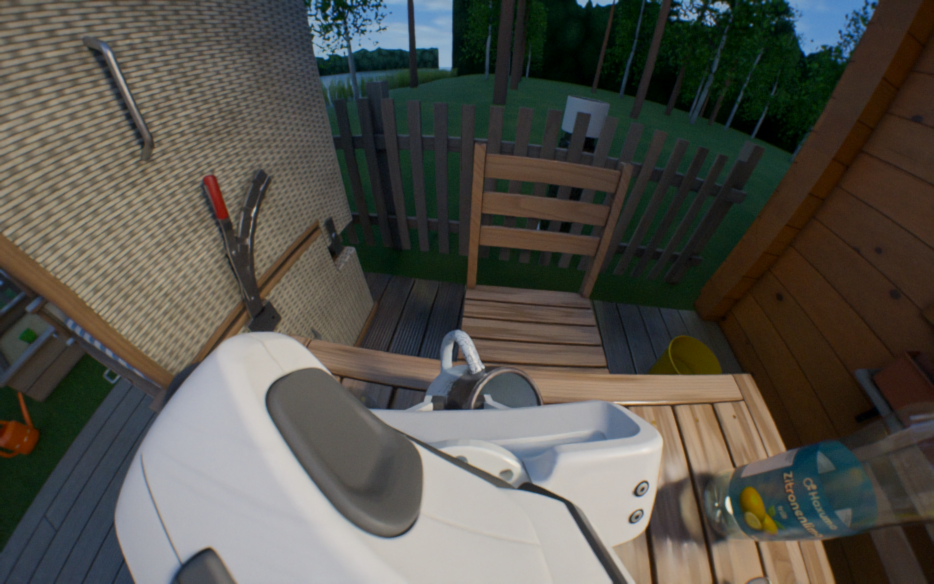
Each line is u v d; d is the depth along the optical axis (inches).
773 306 37.68
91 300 7.88
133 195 9.67
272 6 14.80
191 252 14.31
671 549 7.00
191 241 14.20
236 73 14.34
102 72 6.16
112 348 9.06
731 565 6.02
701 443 10.20
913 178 13.85
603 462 3.17
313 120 24.96
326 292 33.24
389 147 45.61
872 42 13.30
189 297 14.42
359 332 44.39
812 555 5.21
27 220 4.62
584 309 31.57
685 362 40.39
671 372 34.87
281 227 23.68
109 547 13.70
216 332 16.85
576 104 47.06
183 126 11.76
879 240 19.02
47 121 4.56
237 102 15.34
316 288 30.89
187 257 14.02
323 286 32.40
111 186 8.32
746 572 5.65
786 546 5.89
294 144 23.09
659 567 6.58
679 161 39.44
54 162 5.32
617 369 43.85
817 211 29.11
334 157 30.53
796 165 29.65
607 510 3.10
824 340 26.55
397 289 55.88
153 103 9.39
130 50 7.03
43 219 5.29
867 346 19.67
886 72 12.97
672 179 42.07
